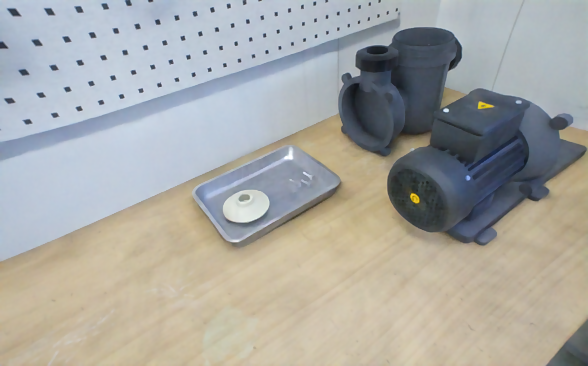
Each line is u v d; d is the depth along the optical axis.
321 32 0.891
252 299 0.603
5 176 0.658
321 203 0.779
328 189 0.755
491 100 0.586
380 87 0.792
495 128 0.547
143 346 0.554
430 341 0.527
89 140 0.705
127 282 0.652
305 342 0.538
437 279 0.608
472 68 1.158
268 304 0.593
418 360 0.508
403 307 0.572
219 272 0.653
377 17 0.983
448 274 0.614
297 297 0.599
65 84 0.617
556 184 0.774
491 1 1.033
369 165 0.877
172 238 0.730
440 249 0.658
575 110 0.985
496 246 0.655
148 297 0.623
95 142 0.713
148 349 0.550
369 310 0.572
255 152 0.963
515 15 1.001
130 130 0.743
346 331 0.547
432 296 0.584
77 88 0.630
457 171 0.545
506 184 0.753
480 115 0.552
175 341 0.556
